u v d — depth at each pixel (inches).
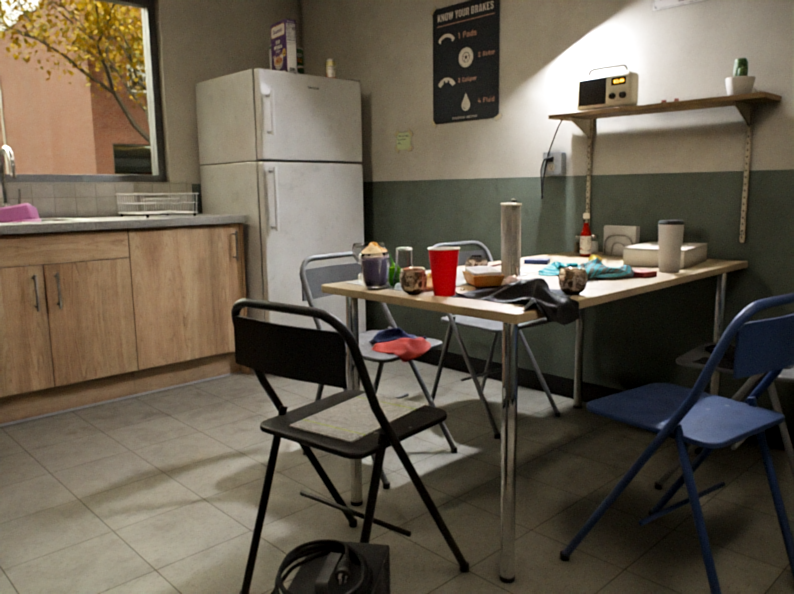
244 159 144.28
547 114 126.31
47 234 118.26
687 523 81.09
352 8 161.89
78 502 88.88
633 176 115.47
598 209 120.99
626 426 114.24
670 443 106.41
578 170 122.98
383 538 78.59
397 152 156.34
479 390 111.63
